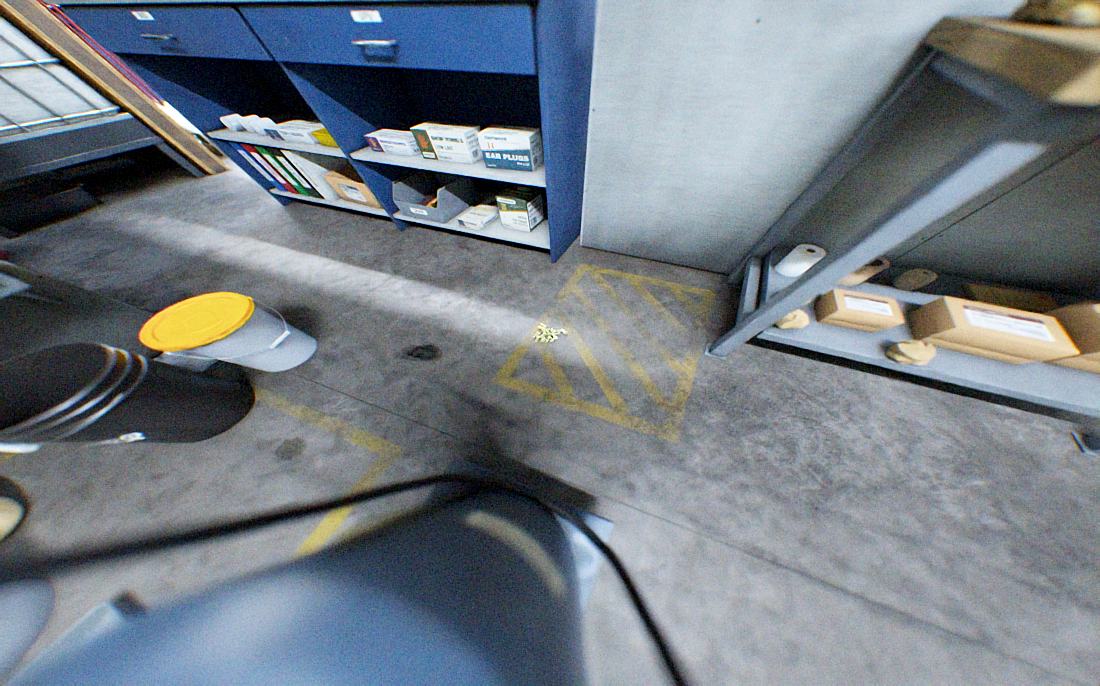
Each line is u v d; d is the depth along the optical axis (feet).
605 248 4.618
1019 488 2.430
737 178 3.021
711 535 2.249
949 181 1.267
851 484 2.465
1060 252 2.658
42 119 4.973
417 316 3.809
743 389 3.059
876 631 1.904
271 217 5.556
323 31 2.510
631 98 2.705
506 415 2.905
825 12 1.915
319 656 0.440
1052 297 2.880
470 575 0.728
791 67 2.188
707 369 3.224
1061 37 1.020
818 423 2.812
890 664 1.811
